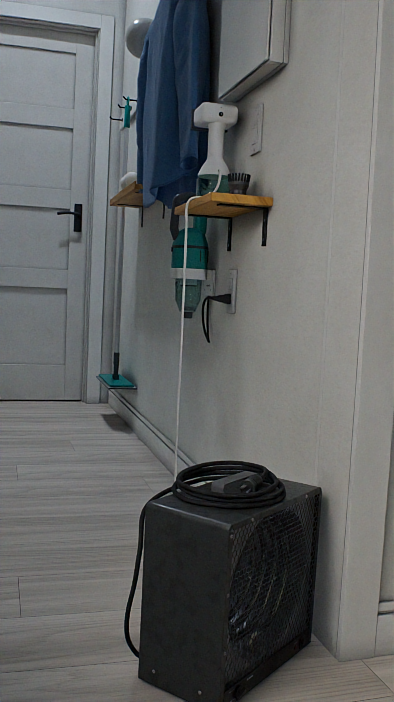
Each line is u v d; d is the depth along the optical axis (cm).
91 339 373.9
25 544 168.0
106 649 120.5
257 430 165.6
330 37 132.4
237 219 182.9
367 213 114.0
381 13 110.5
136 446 280.1
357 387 116.1
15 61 357.9
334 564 122.3
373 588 120.0
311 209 139.4
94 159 366.6
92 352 374.7
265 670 112.4
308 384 139.1
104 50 361.2
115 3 361.7
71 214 372.2
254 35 157.9
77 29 360.7
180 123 201.2
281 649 116.5
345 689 111.2
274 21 150.0
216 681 101.6
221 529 100.2
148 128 237.4
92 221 369.4
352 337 118.1
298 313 144.5
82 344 380.5
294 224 147.4
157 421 268.2
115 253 374.5
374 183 112.7
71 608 135.5
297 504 118.4
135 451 271.3
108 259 373.7
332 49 131.5
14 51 357.3
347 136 121.1
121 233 318.5
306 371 140.1
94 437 293.0
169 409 250.0
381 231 113.8
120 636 125.4
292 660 119.7
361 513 117.9
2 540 169.7
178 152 208.2
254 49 157.8
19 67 358.8
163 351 261.0
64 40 362.5
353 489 117.0
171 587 106.1
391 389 117.2
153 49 233.6
